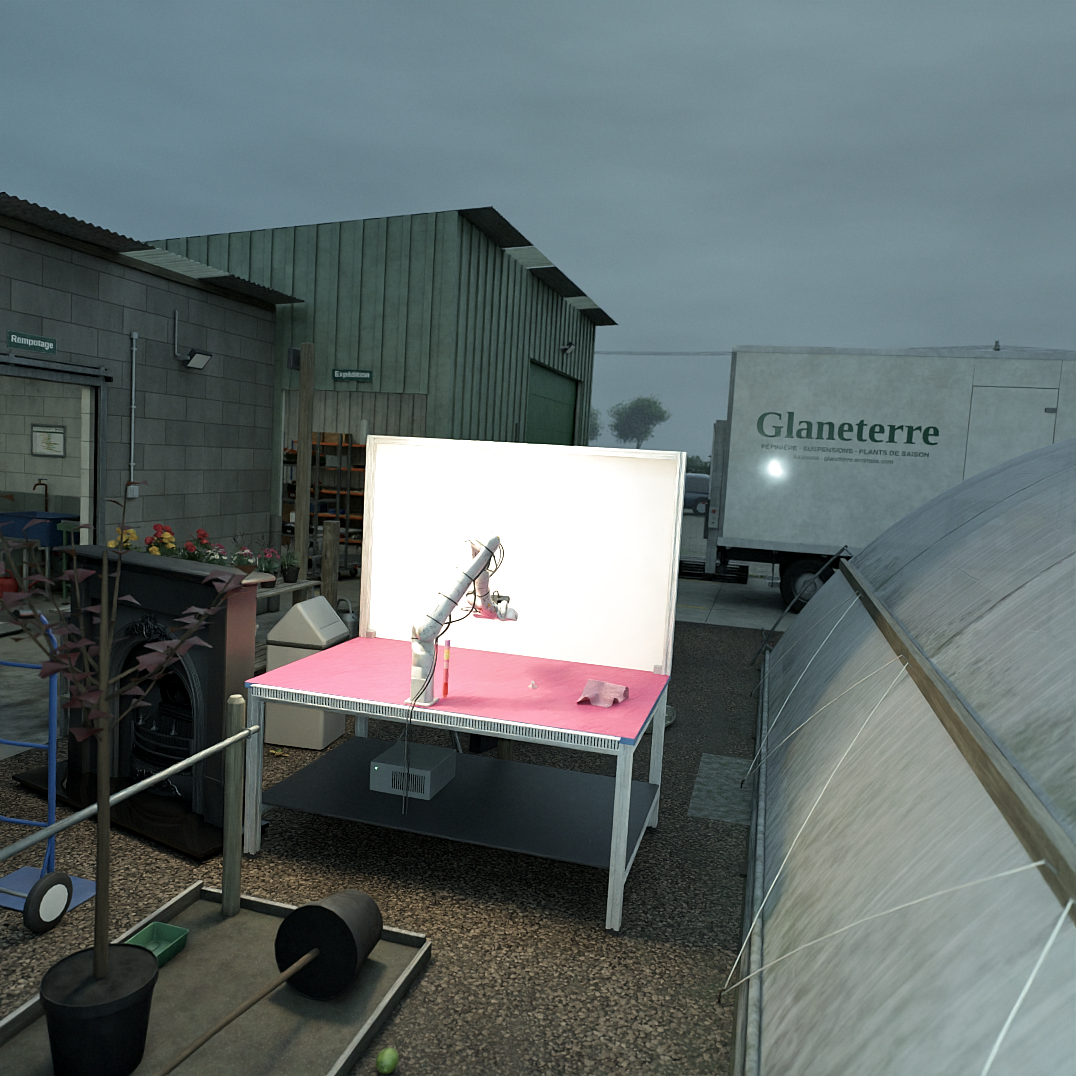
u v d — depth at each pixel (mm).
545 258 9934
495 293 9289
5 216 5525
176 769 2689
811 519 10523
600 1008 2779
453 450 4354
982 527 4922
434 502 4403
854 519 10390
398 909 3308
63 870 3448
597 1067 2506
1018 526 4399
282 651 4941
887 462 10244
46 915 2992
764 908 3179
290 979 2704
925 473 10141
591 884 3592
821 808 3287
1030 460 6380
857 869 2590
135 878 3421
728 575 13983
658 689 3828
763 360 10539
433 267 8172
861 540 10386
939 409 10050
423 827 3500
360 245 8340
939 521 6010
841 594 6340
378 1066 2413
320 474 15885
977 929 1830
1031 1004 1529
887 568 5816
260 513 8622
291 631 4921
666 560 4093
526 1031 2647
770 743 5038
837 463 10396
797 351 10422
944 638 3595
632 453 4071
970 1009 1657
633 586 4146
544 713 3371
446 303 8148
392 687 3612
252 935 3003
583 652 4240
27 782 4153
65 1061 2229
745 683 7108
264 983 2740
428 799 3775
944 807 2391
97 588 4184
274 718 4985
